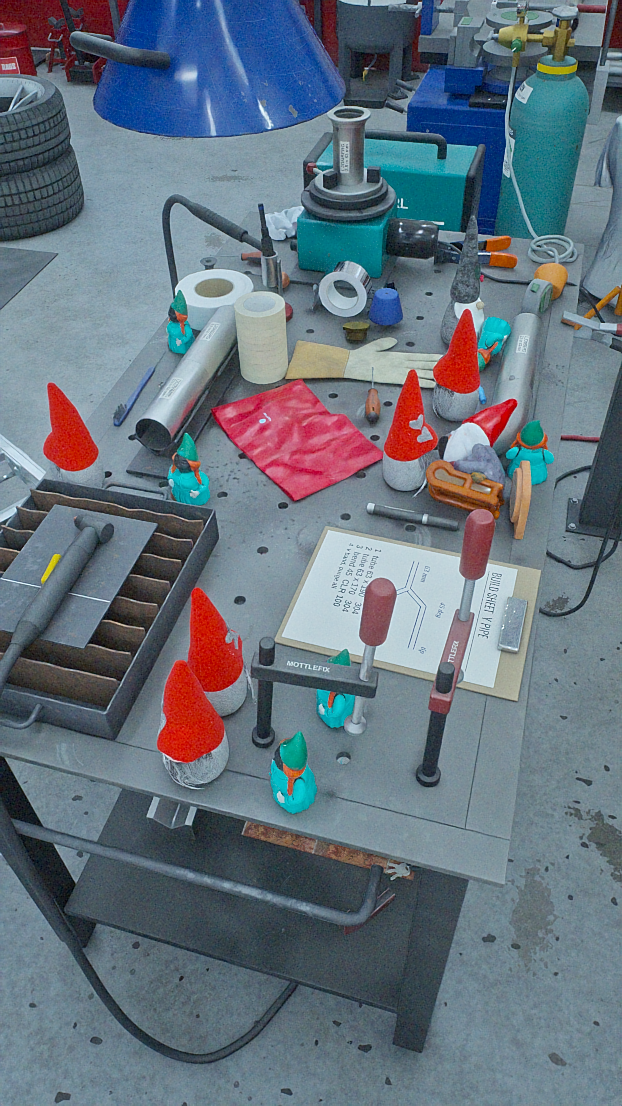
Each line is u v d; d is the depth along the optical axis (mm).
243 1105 1473
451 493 1260
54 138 3753
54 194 3871
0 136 3581
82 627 1019
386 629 790
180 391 1348
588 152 4503
